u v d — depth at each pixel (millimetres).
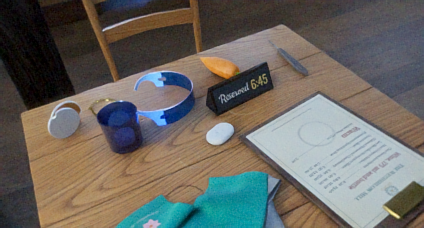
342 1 2802
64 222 667
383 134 744
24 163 1853
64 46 2678
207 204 627
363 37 2414
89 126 852
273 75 932
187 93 909
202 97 893
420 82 2034
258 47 1032
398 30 2438
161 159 757
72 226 659
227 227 615
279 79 917
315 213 634
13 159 1880
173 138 799
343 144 734
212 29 2667
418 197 624
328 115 799
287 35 1065
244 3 2924
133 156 771
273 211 637
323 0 2842
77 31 2829
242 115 833
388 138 735
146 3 3083
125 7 3063
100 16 2982
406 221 602
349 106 823
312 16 2676
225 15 2806
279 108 839
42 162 781
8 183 1765
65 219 672
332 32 2493
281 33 1076
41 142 827
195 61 1009
